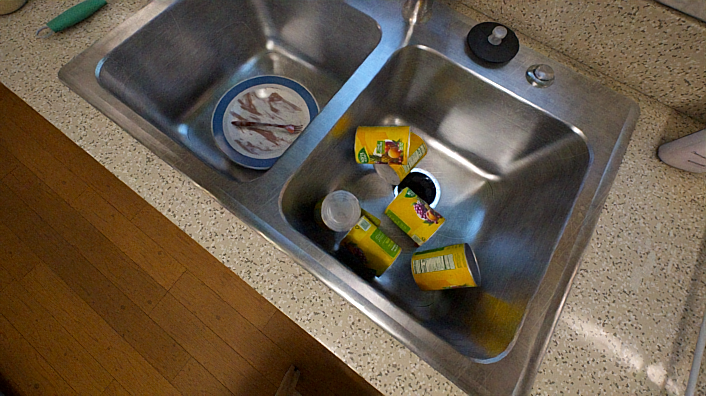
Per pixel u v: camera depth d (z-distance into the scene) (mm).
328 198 435
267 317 1129
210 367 1067
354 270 493
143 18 437
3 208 1249
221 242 329
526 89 410
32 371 1049
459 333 386
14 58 409
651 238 343
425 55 444
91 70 402
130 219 1247
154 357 1073
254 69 656
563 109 400
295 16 558
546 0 394
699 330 310
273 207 342
